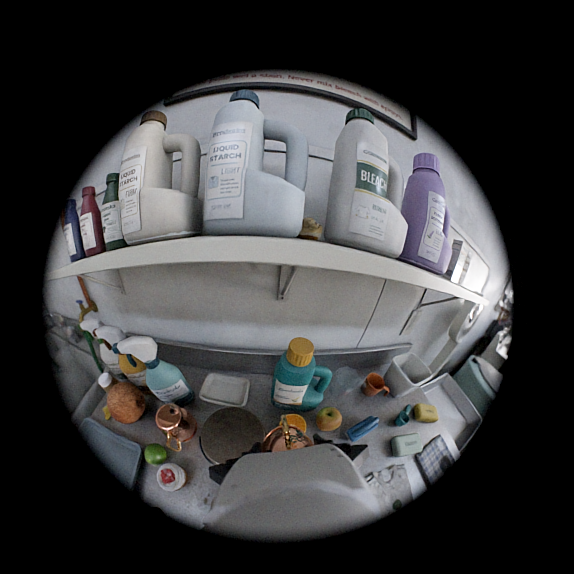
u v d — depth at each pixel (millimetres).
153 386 227
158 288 306
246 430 217
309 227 193
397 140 131
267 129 95
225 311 350
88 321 188
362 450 80
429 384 471
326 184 212
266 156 183
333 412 287
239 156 96
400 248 149
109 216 117
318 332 397
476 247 228
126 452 129
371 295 342
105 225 121
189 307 340
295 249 95
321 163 190
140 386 273
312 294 335
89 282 263
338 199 140
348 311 365
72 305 297
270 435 174
